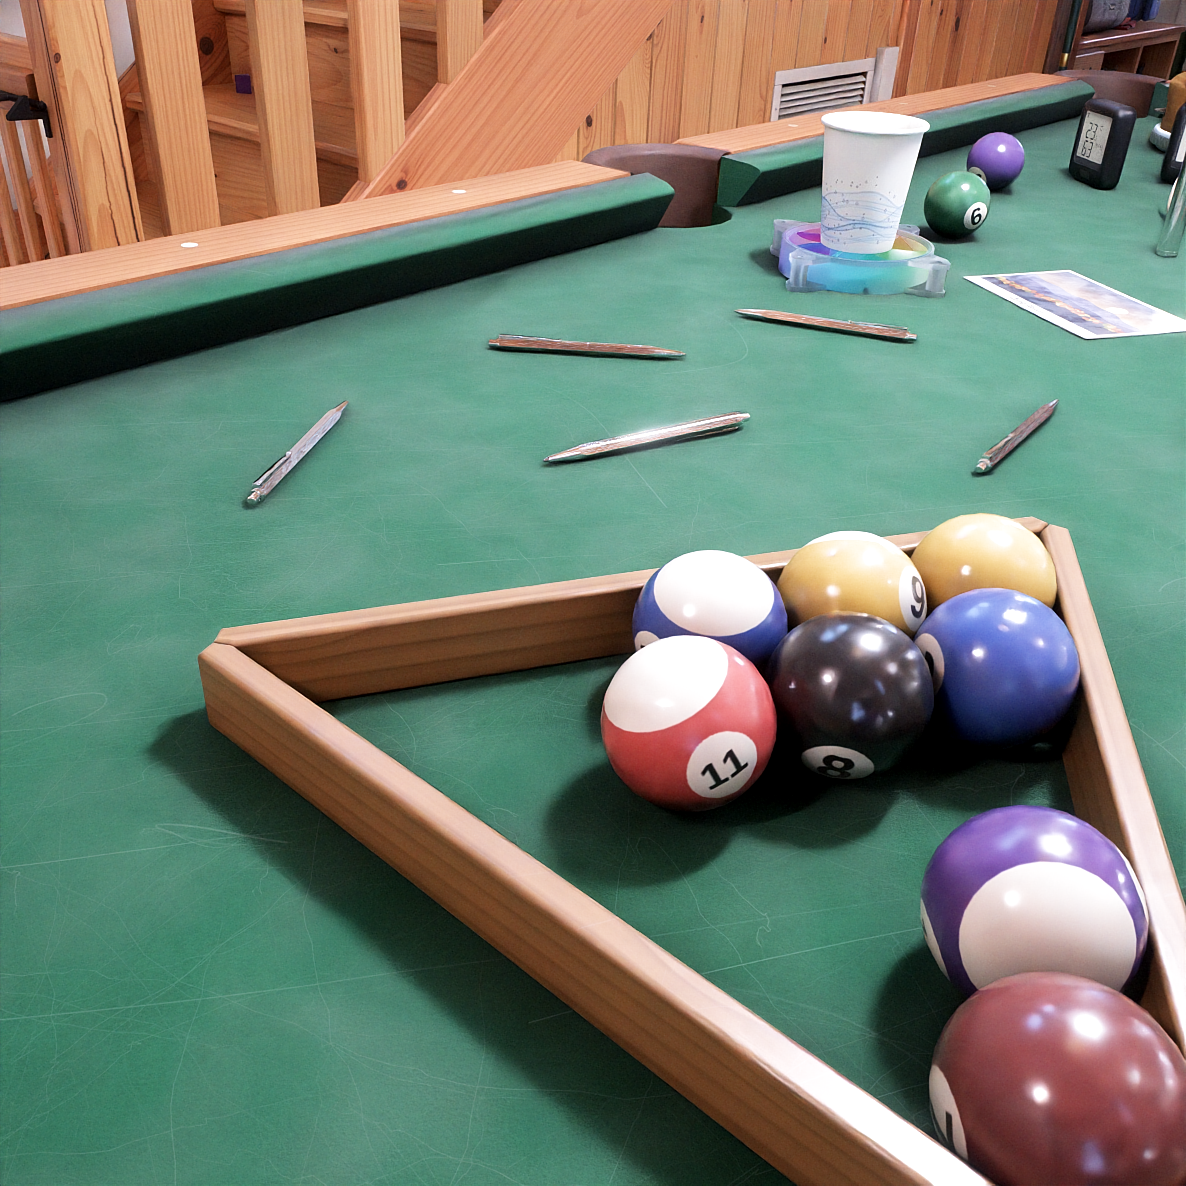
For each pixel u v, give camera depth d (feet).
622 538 1.743
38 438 1.977
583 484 1.895
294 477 1.882
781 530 1.782
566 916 0.965
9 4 7.822
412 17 7.748
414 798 1.082
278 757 1.228
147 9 5.362
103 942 1.056
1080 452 2.073
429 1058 0.964
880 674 1.177
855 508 1.854
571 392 2.236
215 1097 0.927
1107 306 2.820
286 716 1.183
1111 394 2.324
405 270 2.630
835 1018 1.012
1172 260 3.222
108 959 1.040
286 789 1.241
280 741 1.209
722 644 1.193
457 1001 1.014
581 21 7.395
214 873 1.133
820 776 1.288
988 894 0.937
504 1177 0.878
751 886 1.143
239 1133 0.901
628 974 0.923
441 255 2.678
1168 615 1.606
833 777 1.248
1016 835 0.958
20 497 1.791
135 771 1.257
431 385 2.243
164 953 1.048
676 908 1.115
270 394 2.177
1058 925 0.910
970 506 1.874
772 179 3.594
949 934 0.962
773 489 1.903
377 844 1.145
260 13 5.781
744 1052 0.860
